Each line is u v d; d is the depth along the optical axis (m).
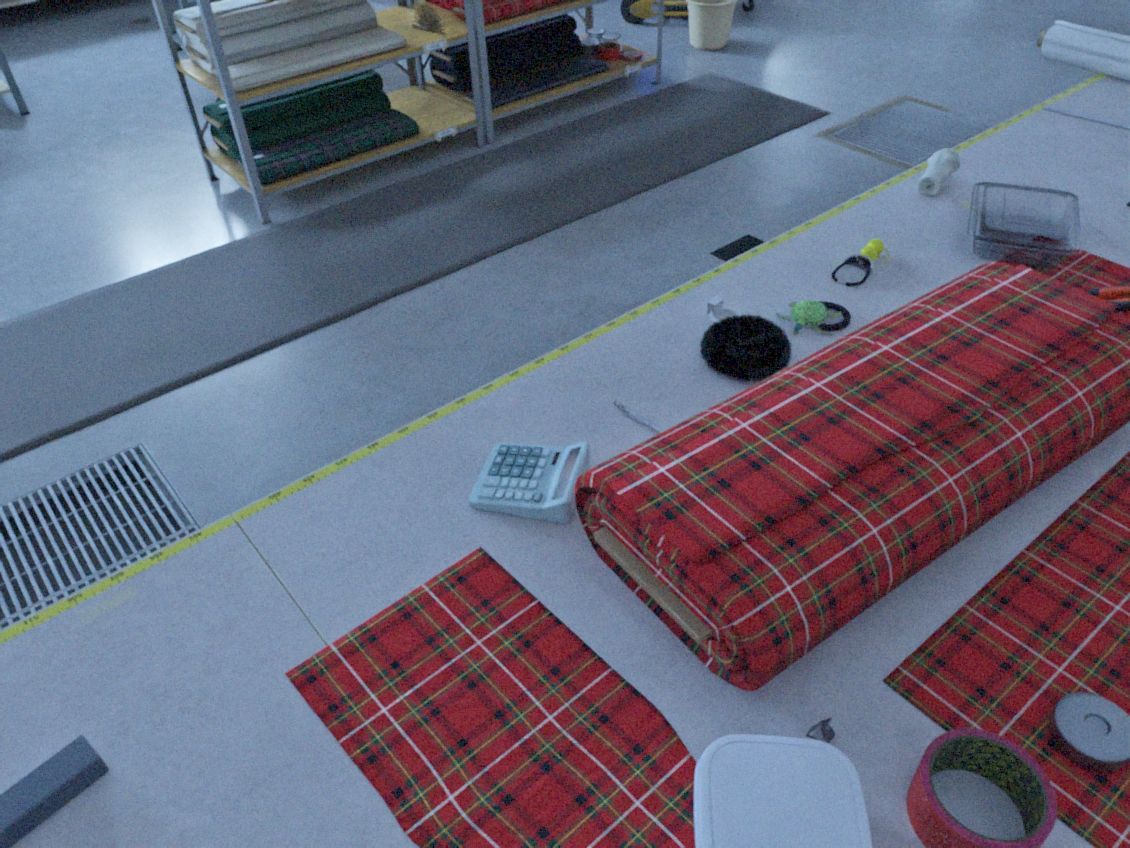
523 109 4.252
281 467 2.558
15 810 0.840
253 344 3.023
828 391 1.085
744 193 3.744
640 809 0.845
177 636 1.020
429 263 3.390
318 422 2.705
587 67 4.476
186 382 2.874
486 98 4.085
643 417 1.270
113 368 2.947
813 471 0.978
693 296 1.519
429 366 2.901
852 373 1.110
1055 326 1.168
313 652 0.996
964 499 0.982
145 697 0.960
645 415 1.286
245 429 2.693
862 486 0.967
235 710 0.944
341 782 0.878
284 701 0.950
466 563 1.084
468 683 0.957
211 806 0.865
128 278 3.388
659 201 3.718
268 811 0.859
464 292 3.235
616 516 0.985
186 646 1.009
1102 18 5.267
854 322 1.443
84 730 0.933
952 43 5.040
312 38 3.728
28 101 4.881
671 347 1.409
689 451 1.012
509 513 1.142
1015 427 1.036
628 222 3.590
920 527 0.951
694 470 0.988
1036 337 1.150
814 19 5.457
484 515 1.146
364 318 3.130
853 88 4.585
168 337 3.074
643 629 1.003
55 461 2.614
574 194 3.783
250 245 3.549
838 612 0.902
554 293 3.208
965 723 0.900
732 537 0.909
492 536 1.118
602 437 1.253
